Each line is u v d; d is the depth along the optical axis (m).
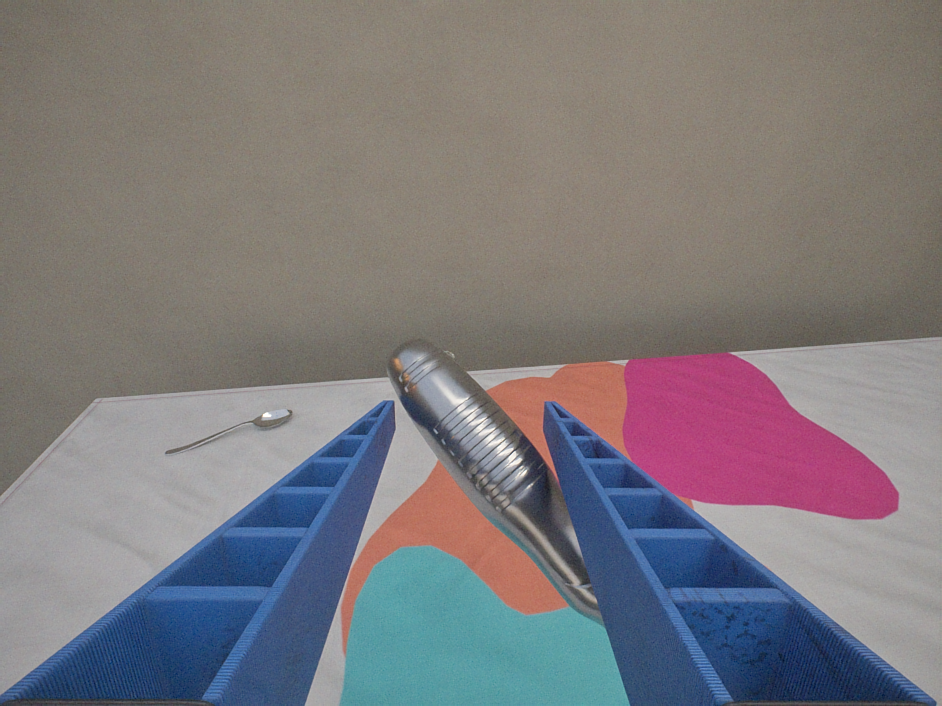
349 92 0.555
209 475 0.439
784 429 0.506
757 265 0.782
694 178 0.674
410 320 0.761
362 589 0.342
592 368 0.611
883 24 0.583
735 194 0.698
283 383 0.807
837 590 0.345
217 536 0.072
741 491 0.428
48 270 0.638
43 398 0.764
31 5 0.473
